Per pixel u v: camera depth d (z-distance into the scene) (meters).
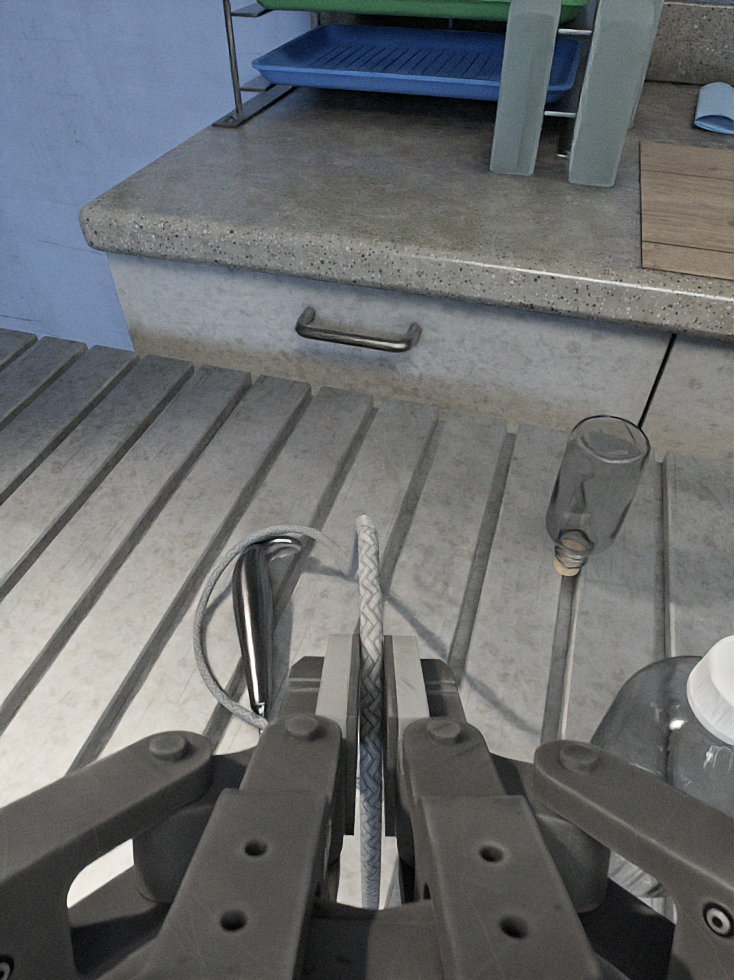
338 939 0.060
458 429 0.472
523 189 0.563
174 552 0.392
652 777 0.085
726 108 0.690
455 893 0.059
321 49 0.821
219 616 0.359
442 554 0.389
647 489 0.427
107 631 0.352
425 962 0.058
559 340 0.515
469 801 0.072
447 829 0.067
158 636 0.356
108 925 0.083
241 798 0.072
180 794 0.084
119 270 0.595
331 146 0.646
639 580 0.375
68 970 0.073
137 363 0.549
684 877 0.070
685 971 0.071
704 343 0.481
